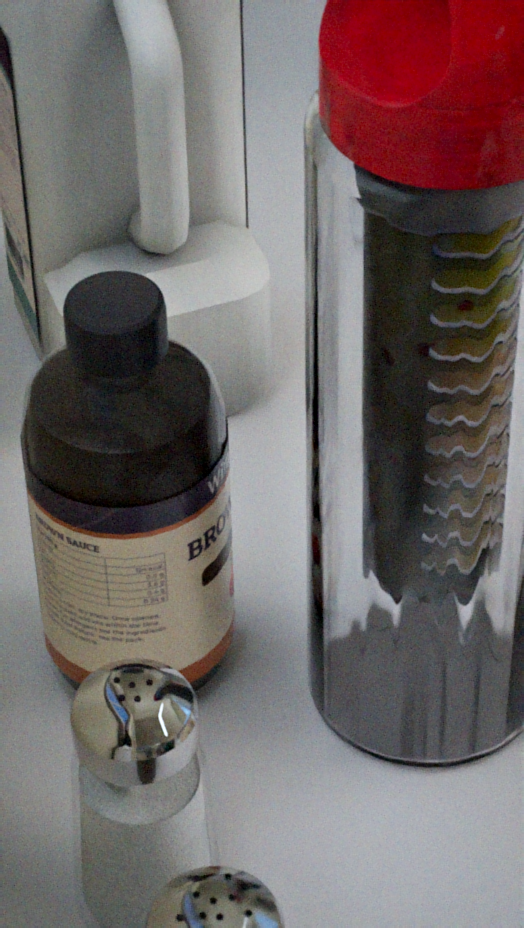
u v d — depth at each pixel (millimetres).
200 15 724
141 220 744
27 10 708
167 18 702
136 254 768
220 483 664
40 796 690
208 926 551
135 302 631
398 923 656
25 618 741
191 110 746
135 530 652
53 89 725
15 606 745
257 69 956
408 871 669
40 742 705
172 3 718
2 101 754
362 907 661
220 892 557
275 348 832
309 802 687
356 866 671
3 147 774
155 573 665
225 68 743
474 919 657
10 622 740
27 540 766
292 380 820
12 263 816
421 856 673
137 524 650
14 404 813
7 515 774
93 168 748
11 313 848
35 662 728
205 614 688
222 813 685
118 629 679
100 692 604
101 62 723
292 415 807
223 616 700
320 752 701
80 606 677
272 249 872
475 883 666
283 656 728
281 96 942
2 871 671
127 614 674
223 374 788
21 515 774
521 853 673
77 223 761
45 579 683
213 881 560
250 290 770
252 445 797
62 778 695
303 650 730
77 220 760
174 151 722
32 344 828
